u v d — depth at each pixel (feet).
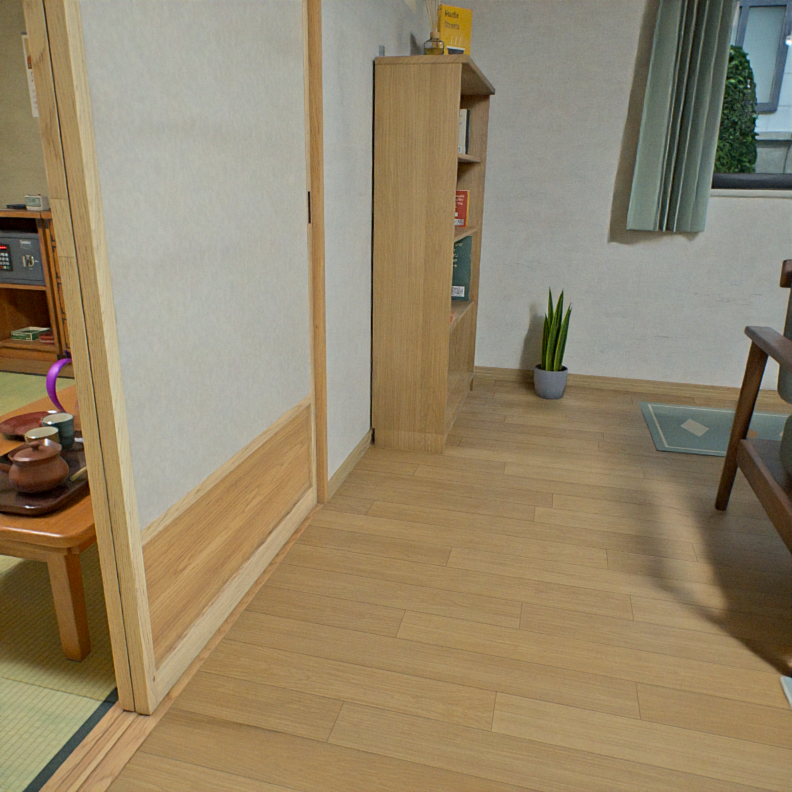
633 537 6.064
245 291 4.636
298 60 5.140
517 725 3.947
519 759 3.715
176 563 4.137
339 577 5.375
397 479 7.145
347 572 5.445
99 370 3.287
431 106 6.702
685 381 10.112
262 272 4.872
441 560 5.641
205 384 4.217
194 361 4.061
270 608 4.974
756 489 5.518
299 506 6.083
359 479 7.129
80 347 3.274
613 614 4.977
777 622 4.920
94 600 5.032
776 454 5.874
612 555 5.765
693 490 7.016
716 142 8.776
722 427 8.802
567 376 10.527
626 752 3.773
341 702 4.095
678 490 7.009
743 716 4.044
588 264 9.954
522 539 5.995
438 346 7.439
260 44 4.509
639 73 9.050
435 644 4.621
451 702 4.111
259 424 5.070
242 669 4.354
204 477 4.317
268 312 5.038
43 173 11.775
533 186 9.818
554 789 3.536
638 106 9.171
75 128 2.930
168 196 3.635
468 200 9.249
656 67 8.693
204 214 4.015
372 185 7.165
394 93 6.752
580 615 4.959
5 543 4.085
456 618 4.899
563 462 7.656
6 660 4.398
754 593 5.265
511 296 10.380
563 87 9.330
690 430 8.673
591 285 10.034
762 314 9.568
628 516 6.444
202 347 4.138
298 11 5.056
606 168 9.503
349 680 4.276
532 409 9.414
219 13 3.967
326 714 4.002
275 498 5.596
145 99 3.363
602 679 4.324
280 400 5.424
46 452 4.302
